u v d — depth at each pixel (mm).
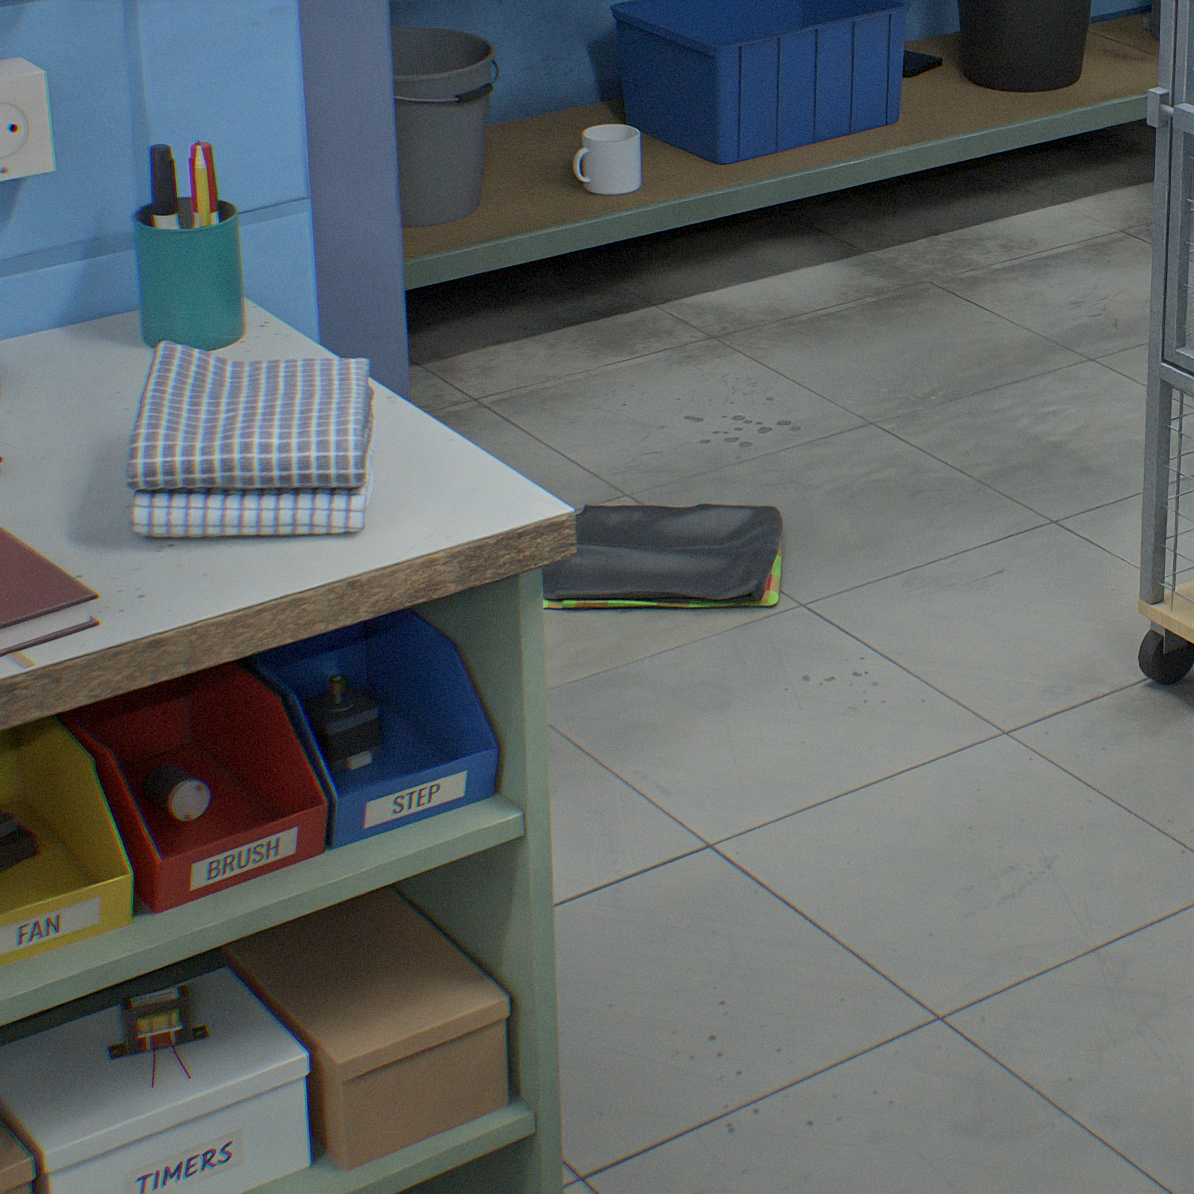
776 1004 3052
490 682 2121
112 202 2305
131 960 1953
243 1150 2104
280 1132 2118
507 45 5042
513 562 2012
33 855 2018
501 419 4363
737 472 4218
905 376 4552
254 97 2354
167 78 2304
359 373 2078
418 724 2210
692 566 3891
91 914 1954
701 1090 2918
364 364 2097
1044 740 3556
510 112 5083
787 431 4351
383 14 2414
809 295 4845
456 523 2009
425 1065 2153
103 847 1991
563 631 3772
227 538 1979
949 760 3506
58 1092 2064
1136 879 3283
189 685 2175
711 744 3524
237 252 2270
